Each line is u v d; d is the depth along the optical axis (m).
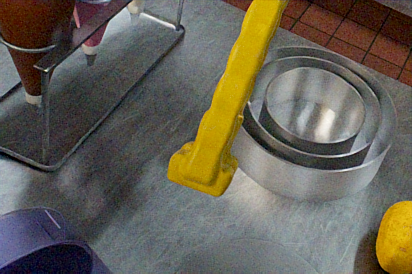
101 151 0.879
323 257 0.853
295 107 1.049
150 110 0.958
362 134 1.046
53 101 0.917
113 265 0.764
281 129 0.918
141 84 0.991
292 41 1.173
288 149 0.892
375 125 1.001
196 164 0.328
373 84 1.058
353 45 2.683
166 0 1.159
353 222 0.910
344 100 1.040
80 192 0.824
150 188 0.858
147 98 0.974
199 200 0.865
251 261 0.806
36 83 0.808
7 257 0.736
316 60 1.049
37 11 0.717
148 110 0.957
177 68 1.039
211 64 1.068
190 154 0.329
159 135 0.928
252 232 0.851
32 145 0.852
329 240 0.876
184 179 0.332
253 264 0.804
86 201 0.817
